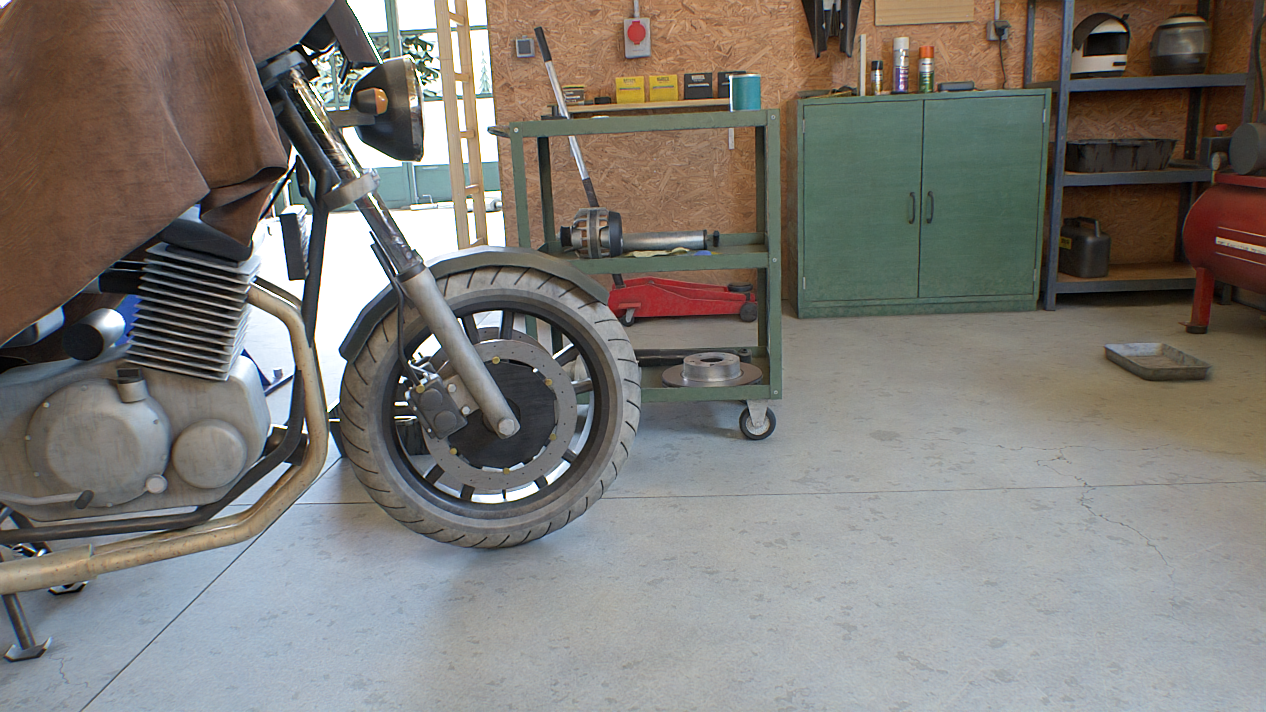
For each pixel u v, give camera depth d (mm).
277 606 1642
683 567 1716
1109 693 1277
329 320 4257
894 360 3077
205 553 1870
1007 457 2171
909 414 2519
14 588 1465
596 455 1813
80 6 1084
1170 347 2908
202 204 1234
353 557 1823
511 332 1738
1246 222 2880
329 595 1674
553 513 1801
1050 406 2524
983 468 2113
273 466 1598
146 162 1117
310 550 1863
